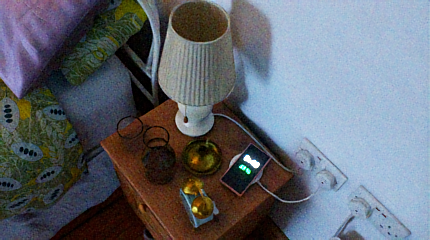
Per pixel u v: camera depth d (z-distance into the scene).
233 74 0.947
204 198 0.880
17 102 1.061
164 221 1.011
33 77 0.995
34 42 0.964
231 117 1.186
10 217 1.255
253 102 1.124
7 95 1.063
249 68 1.042
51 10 0.956
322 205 1.127
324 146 0.961
